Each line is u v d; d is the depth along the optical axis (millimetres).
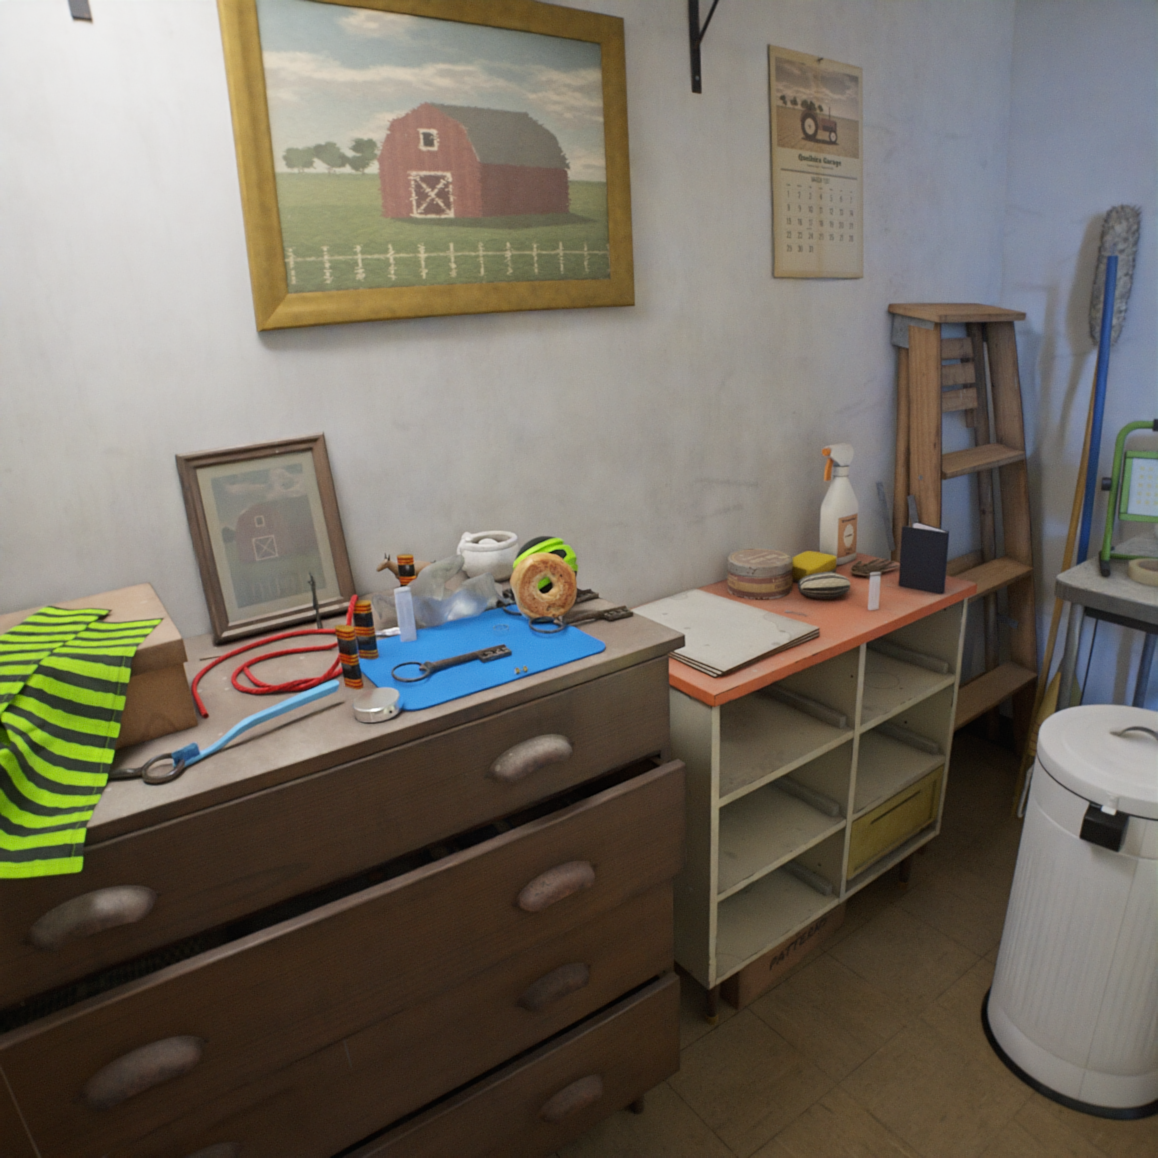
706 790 1218
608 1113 1098
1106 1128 1166
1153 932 1074
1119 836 1028
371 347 1119
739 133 1402
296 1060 762
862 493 1830
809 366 1637
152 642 765
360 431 1138
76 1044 632
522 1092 983
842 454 1611
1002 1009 1306
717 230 1423
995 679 2042
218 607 1017
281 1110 798
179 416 993
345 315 1066
